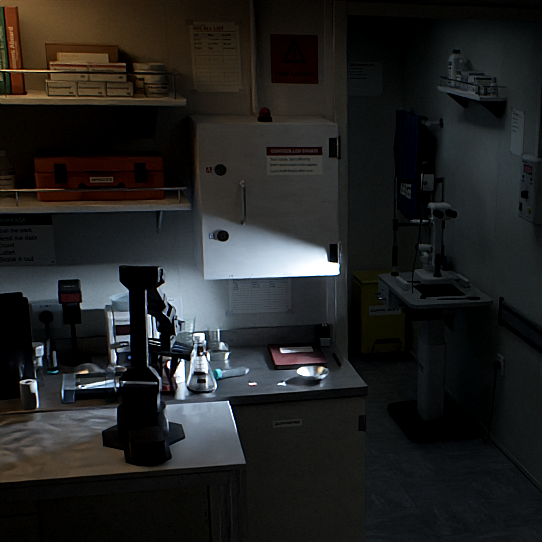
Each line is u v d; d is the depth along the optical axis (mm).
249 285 3814
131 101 3229
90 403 3261
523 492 5059
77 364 3579
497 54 5187
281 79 3636
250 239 3493
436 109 6108
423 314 5323
